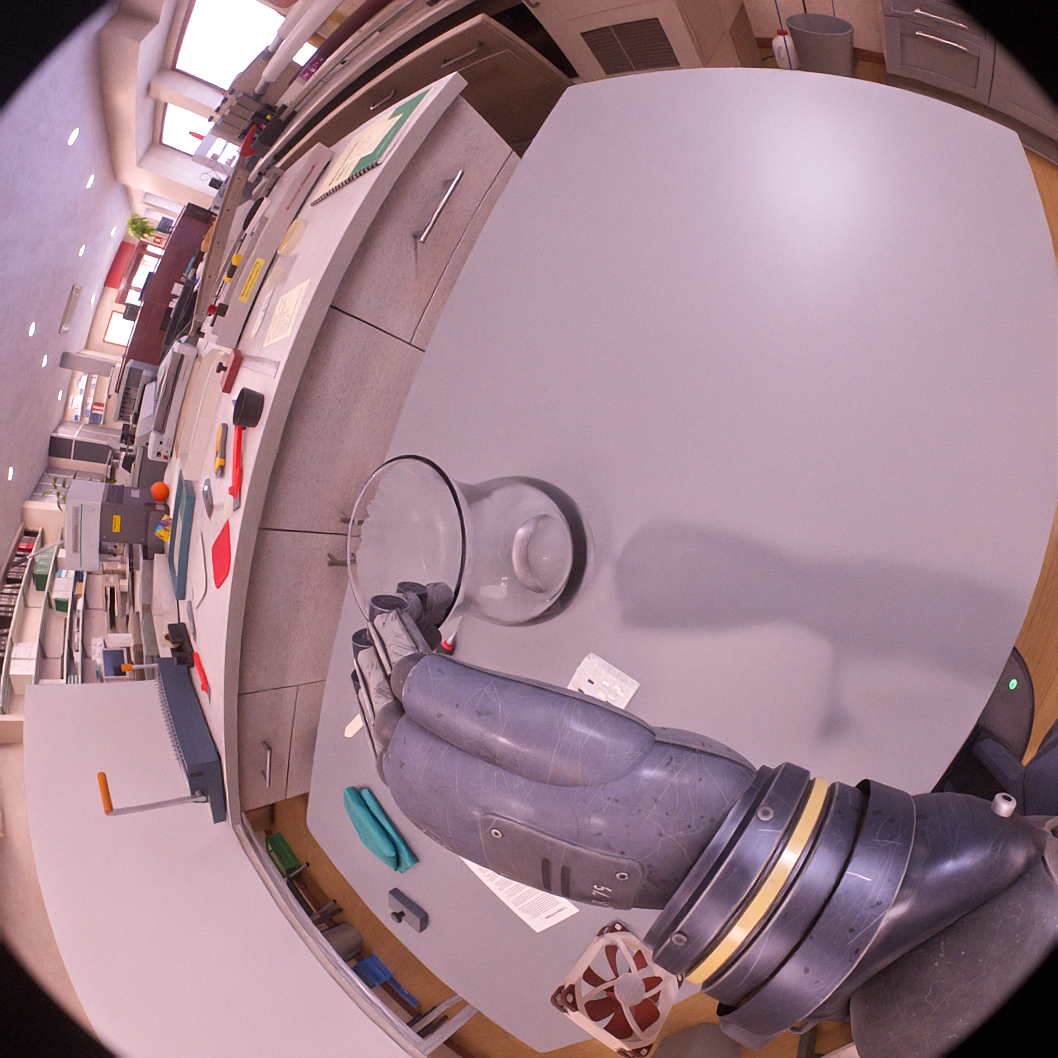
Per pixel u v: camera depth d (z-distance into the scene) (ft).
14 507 9.040
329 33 3.692
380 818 1.763
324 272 1.579
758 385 1.034
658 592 1.168
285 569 2.242
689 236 1.156
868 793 0.209
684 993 0.832
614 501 1.270
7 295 3.824
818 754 0.842
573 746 0.247
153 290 14.333
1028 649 1.482
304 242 1.888
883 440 0.823
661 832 0.204
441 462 1.713
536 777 0.252
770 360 1.013
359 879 2.010
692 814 0.204
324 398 2.010
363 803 1.836
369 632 0.414
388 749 0.317
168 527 3.111
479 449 1.599
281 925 2.205
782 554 0.977
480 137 1.793
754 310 1.037
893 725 0.730
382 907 1.871
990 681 0.564
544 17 1.479
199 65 3.869
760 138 0.965
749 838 0.170
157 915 1.431
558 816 0.233
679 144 1.165
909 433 0.776
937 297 0.682
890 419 0.809
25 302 5.370
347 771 2.035
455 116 1.593
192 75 4.197
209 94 5.320
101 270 14.612
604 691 1.179
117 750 2.758
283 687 2.544
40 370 9.578
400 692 0.309
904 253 0.727
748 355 1.051
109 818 1.953
